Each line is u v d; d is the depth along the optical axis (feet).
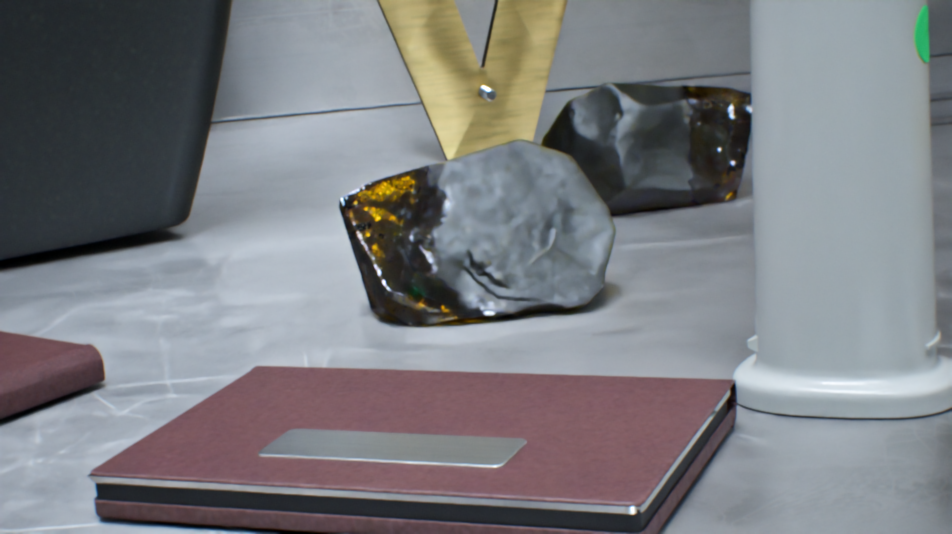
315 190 1.953
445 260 1.358
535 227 1.371
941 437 1.014
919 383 1.054
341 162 2.121
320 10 2.524
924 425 1.036
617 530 0.879
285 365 1.274
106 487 0.984
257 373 1.150
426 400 1.063
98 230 1.698
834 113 1.028
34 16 1.589
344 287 1.494
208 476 0.961
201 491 0.962
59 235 1.681
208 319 1.425
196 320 1.425
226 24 1.691
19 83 1.605
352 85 2.551
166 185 1.712
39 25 1.594
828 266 1.050
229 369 1.276
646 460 0.928
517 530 0.897
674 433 0.967
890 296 1.045
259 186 2.007
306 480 0.942
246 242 1.709
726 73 2.588
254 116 2.553
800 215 1.050
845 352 1.059
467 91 2.038
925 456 0.986
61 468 1.090
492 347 1.276
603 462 0.931
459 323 1.348
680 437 0.959
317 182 2.001
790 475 0.975
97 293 1.549
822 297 1.056
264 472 0.960
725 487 0.965
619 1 2.552
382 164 2.083
